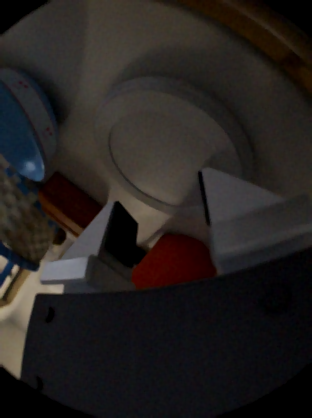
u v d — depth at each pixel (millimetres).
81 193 219
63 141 164
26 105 91
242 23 448
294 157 80
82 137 148
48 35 80
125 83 85
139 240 253
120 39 73
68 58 92
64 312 51
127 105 90
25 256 254
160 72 82
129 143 112
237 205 58
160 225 196
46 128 111
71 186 216
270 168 93
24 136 166
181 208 135
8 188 247
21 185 256
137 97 84
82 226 208
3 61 109
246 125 83
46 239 322
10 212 233
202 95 74
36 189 266
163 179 122
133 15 61
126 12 60
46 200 201
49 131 115
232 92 74
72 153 172
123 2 55
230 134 78
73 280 63
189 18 54
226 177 69
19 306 3233
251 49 55
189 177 110
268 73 59
